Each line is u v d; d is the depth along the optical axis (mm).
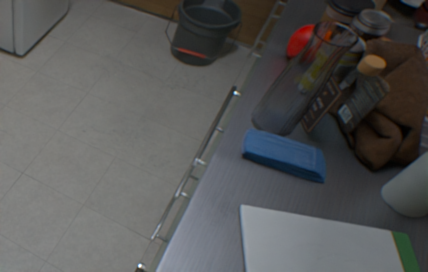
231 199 711
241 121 816
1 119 1986
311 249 644
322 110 737
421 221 685
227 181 733
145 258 1568
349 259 634
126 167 1817
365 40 819
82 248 1593
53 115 2000
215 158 763
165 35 2359
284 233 660
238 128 806
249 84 878
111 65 2211
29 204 1709
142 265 695
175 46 2203
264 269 625
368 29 805
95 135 1925
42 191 1745
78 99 2063
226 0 2120
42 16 2188
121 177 1786
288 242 651
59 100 2059
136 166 1820
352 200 709
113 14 2479
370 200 709
